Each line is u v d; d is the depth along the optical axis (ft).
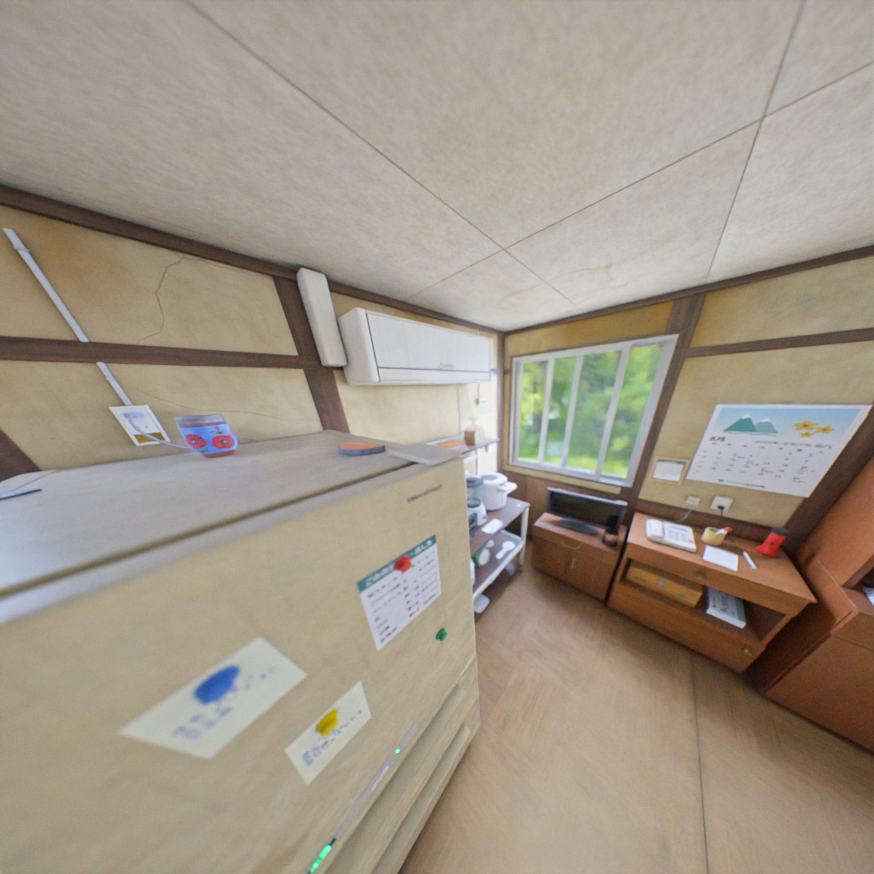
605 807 2.676
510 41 0.897
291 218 1.721
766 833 2.477
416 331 2.967
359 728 1.308
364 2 0.791
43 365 1.598
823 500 3.341
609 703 3.544
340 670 1.102
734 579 3.350
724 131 1.264
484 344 4.047
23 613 0.474
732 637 3.634
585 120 1.178
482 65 0.960
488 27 0.860
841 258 2.616
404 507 1.157
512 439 6.542
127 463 1.694
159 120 1.090
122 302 1.761
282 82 0.981
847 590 2.765
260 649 0.805
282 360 2.539
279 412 2.650
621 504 4.631
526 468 6.543
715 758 2.982
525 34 0.881
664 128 1.234
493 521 4.568
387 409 3.683
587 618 4.849
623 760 3.003
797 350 3.045
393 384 3.535
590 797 2.746
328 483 1.102
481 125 1.177
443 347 3.367
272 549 0.759
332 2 0.788
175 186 1.423
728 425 3.684
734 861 2.342
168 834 0.733
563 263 2.546
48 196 1.448
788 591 3.016
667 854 2.393
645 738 3.179
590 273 2.807
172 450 2.123
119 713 0.588
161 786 0.690
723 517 4.128
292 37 0.860
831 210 1.923
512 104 1.097
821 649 2.847
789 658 3.196
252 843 0.970
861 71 1.040
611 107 1.128
